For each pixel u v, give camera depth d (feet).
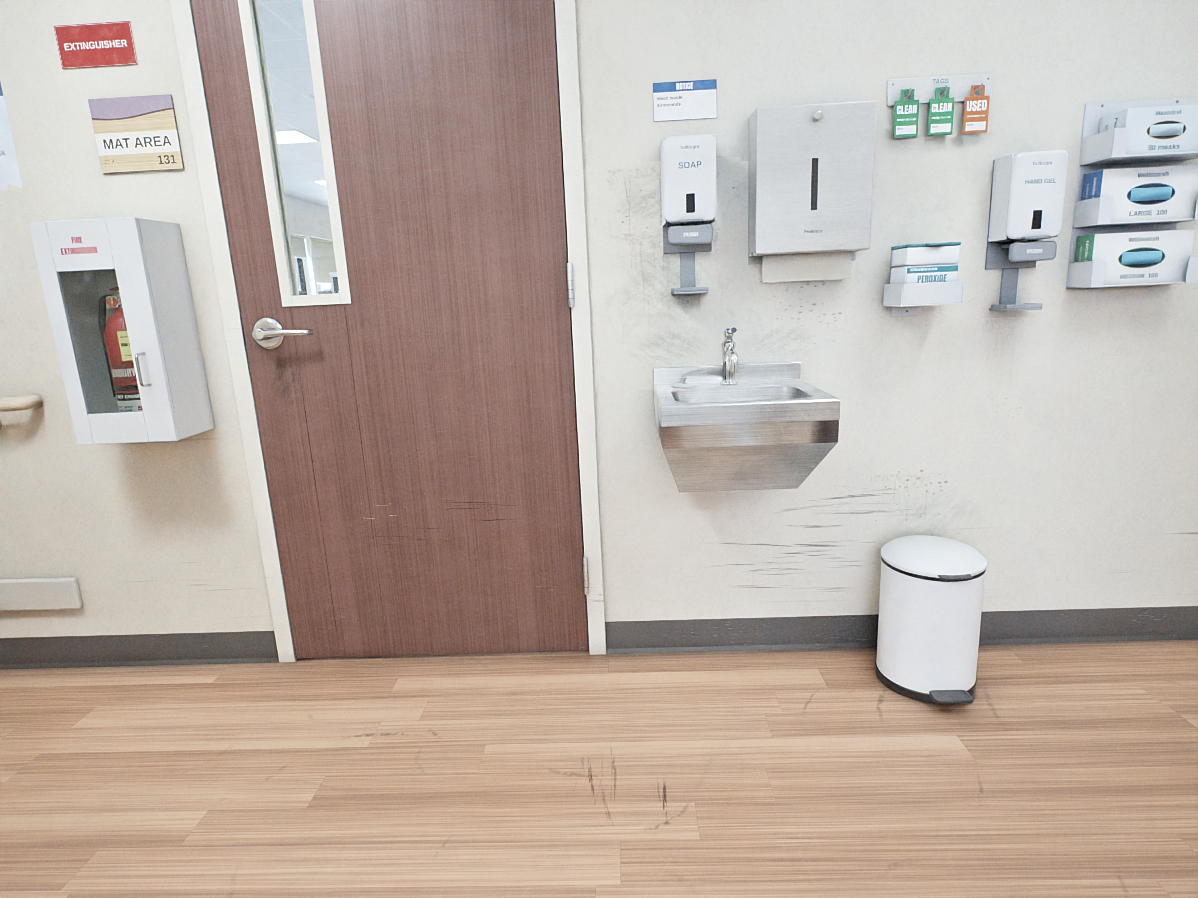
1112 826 4.380
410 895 4.115
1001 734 5.302
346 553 6.596
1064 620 6.536
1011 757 5.046
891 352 6.034
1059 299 5.887
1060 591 6.484
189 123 5.793
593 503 6.395
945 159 5.666
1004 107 5.564
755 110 5.354
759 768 5.055
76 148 5.867
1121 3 5.371
